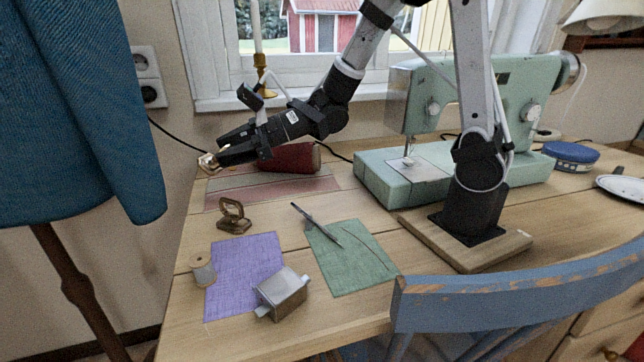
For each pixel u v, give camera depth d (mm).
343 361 563
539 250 438
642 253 269
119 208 801
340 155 773
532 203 561
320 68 901
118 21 370
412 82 476
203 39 666
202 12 649
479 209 411
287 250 440
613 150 817
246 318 334
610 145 1225
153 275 938
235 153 458
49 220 409
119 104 391
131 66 396
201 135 775
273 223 503
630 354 969
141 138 429
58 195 403
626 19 637
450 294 233
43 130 358
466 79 357
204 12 650
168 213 852
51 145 370
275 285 341
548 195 589
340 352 579
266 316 336
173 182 813
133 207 452
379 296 361
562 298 254
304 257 425
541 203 561
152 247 889
